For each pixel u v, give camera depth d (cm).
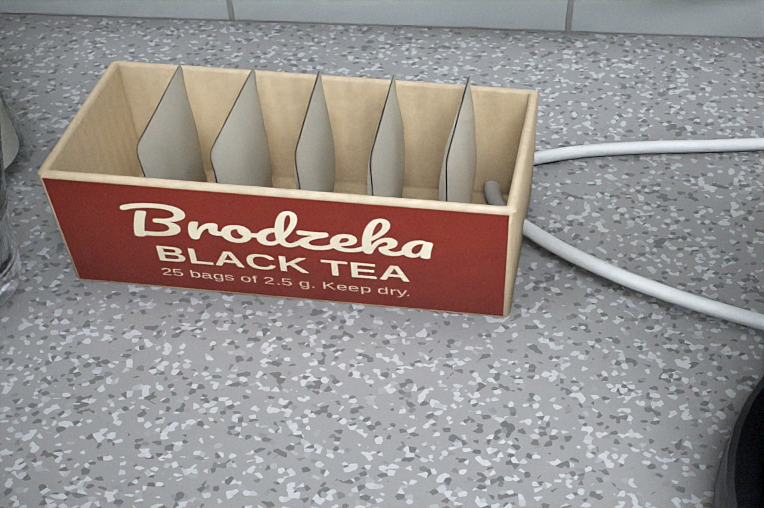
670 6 54.6
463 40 55.7
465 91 42.1
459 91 43.1
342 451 38.0
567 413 39.1
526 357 41.0
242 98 41.2
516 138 44.5
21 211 46.7
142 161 39.4
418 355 41.0
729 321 42.2
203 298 43.1
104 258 42.5
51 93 52.7
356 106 44.3
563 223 46.1
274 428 38.7
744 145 49.0
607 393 39.7
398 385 40.0
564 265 44.4
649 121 51.0
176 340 41.6
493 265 40.1
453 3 55.3
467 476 37.3
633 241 45.3
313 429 38.7
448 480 37.1
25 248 45.1
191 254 41.7
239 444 38.2
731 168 48.6
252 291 42.9
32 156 49.3
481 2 55.1
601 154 48.9
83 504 36.5
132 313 42.6
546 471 37.4
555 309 42.7
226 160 39.9
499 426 38.7
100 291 43.4
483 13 55.6
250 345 41.4
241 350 41.2
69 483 37.1
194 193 39.1
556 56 54.7
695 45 55.4
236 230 40.3
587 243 45.3
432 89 43.2
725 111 51.5
